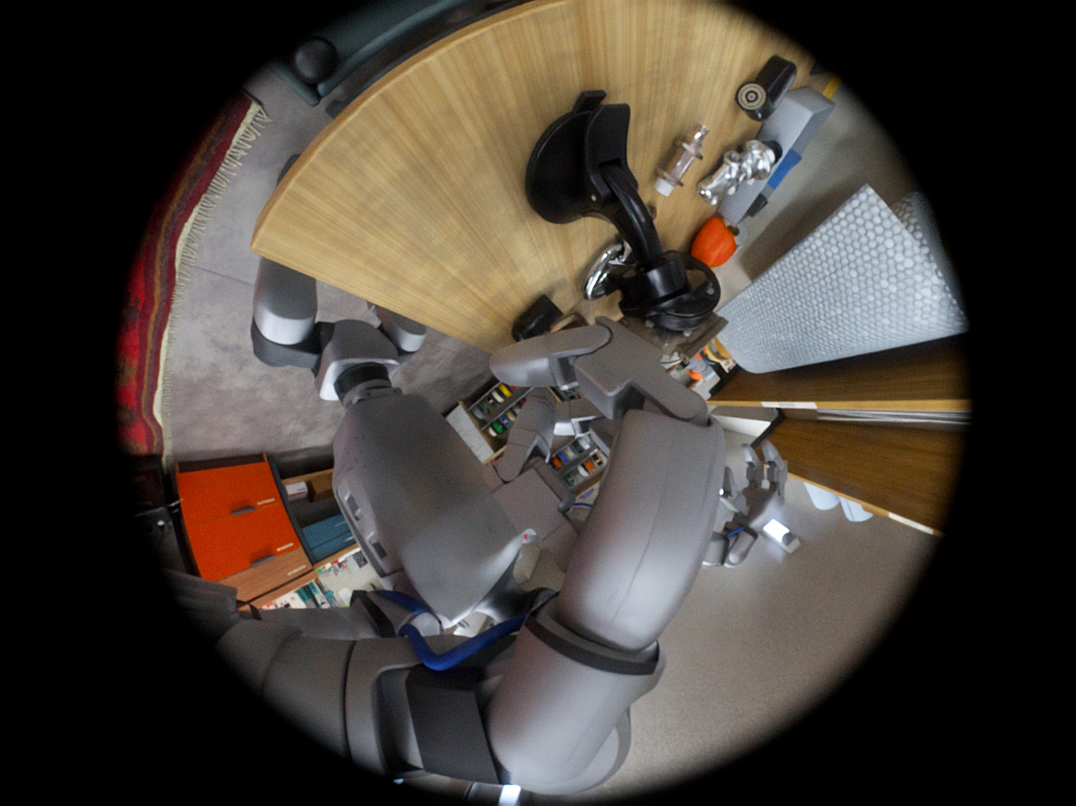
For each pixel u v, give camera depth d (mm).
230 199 242
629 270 135
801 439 504
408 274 107
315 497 1450
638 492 56
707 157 151
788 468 472
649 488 55
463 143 66
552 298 240
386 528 181
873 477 219
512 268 160
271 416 909
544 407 120
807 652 255
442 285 131
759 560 773
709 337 316
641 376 78
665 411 70
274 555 683
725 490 306
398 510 195
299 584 702
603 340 93
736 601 673
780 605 492
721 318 318
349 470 198
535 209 115
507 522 283
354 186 55
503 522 276
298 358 243
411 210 79
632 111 82
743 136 136
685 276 112
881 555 278
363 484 194
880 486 193
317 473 1406
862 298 133
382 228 77
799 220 250
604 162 90
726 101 87
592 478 2772
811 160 155
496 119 63
